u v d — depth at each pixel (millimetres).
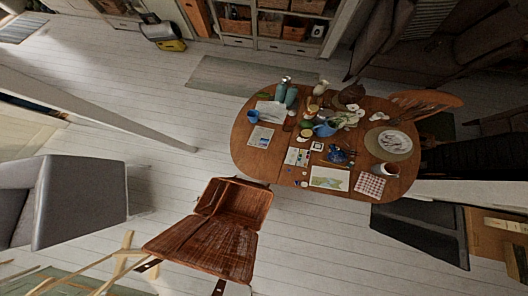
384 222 1177
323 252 1229
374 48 1328
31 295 719
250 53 1992
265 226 1292
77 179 837
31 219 859
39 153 1504
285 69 1890
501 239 734
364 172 707
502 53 1167
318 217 1320
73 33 2106
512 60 1692
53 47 2010
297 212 1331
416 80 1585
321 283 1159
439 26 1411
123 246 1200
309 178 709
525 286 1160
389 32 1192
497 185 565
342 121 605
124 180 1120
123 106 1699
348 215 1325
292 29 1639
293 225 1296
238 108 1698
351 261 1209
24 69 1877
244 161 737
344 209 1342
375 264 1203
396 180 709
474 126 1636
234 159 740
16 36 2070
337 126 649
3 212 832
